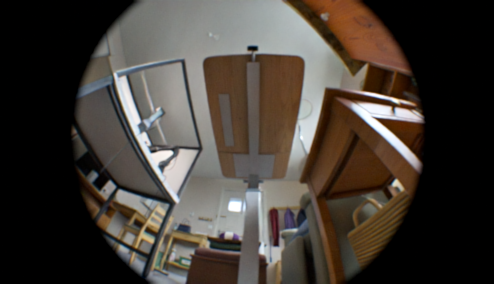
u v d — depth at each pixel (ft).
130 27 4.653
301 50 5.505
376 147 0.587
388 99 1.000
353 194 1.396
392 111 0.884
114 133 2.595
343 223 1.486
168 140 9.156
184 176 5.363
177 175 5.384
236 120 1.747
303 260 1.417
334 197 1.413
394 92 2.363
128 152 2.946
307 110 7.274
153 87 6.869
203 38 5.406
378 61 0.858
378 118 0.782
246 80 1.449
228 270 1.397
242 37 5.371
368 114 0.798
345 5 0.627
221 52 5.812
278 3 4.317
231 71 1.397
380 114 0.806
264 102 1.586
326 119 1.217
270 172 2.260
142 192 4.245
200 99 7.278
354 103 0.995
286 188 10.192
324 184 1.242
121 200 5.744
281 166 2.182
